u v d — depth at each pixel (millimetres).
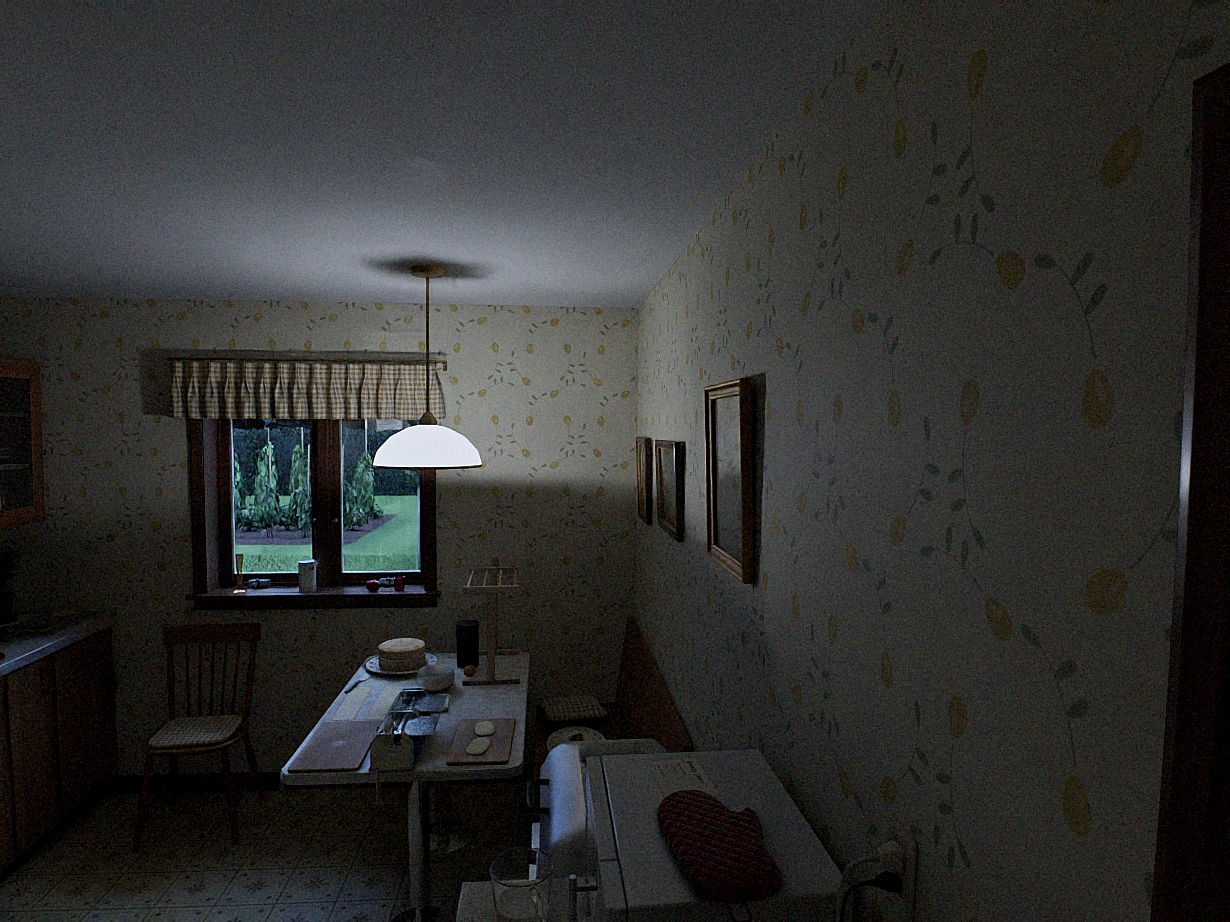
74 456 3379
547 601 3648
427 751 2368
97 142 1484
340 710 2697
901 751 934
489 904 1362
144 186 1768
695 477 2230
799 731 1312
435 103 1316
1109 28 581
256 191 1814
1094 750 600
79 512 3394
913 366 908
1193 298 492
